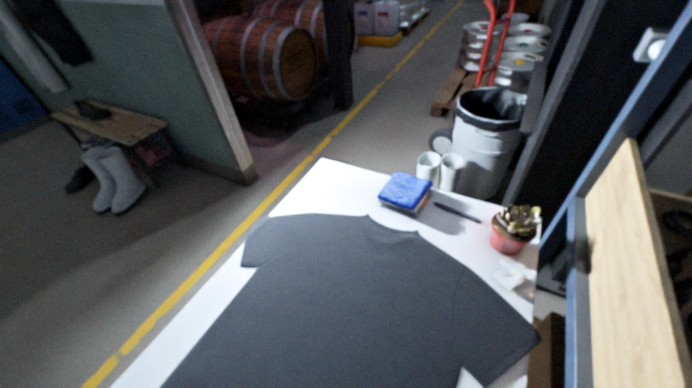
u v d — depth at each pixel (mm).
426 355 597
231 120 1938
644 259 457
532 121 1325
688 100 843
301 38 2459
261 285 740
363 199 938
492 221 740
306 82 2686
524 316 641
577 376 497
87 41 1995
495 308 654
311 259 784
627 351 430
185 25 1509
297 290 722
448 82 2970
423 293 692
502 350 593
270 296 716
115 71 2078
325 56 2833
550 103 1038
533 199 1400
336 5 2374
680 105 872
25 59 2417
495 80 2375
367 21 4223
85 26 1889
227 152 2079
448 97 2744
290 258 791
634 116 617
